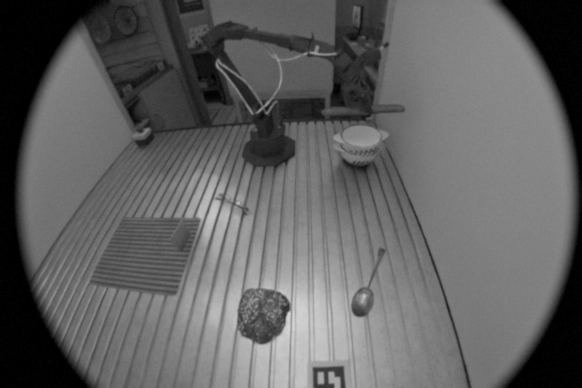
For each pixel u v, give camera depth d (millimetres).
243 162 799
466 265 376
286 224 602
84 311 437
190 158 840
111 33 1376
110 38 1454
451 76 394
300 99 3255
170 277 505
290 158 799
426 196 538
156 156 882
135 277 504
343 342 398
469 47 325
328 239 562
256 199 670
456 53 365
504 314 270
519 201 258
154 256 546
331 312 441
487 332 299
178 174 777
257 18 1323
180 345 400
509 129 268
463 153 384
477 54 309
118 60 1603
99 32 1376
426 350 377
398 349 379
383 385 338
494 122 297
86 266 526
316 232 579
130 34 1398
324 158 788
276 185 707
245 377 361
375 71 1613
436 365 348
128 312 443
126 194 722
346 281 485
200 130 991
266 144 754
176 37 1591
